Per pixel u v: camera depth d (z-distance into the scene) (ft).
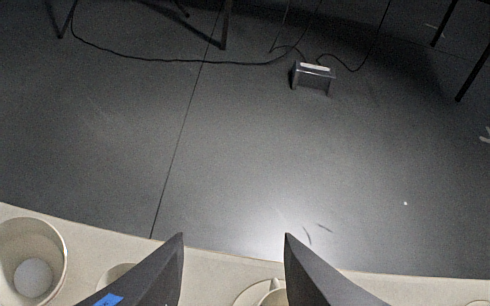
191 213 4.451
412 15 9.076
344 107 6.079
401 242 4.498
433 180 5.269
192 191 4.658
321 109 5.967
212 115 5.568
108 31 6.726
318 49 7.132
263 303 1.312
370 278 1.609
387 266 4.253
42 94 5.444
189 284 1.507
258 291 1.474
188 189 4.670
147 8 7.416
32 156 4.663
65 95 5.485
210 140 5.243
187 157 4.998
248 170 4.981
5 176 4.391
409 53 7.643
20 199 4.216
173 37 6.792
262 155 5.180
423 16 9.193
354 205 4.807
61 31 6.371
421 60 7.540
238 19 7.492
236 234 4.341
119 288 0.271
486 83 7.470
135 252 1.568
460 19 9.694
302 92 6.184
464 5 10.645
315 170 5.120
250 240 4.311
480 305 1.488
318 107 5.989
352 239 4.463
